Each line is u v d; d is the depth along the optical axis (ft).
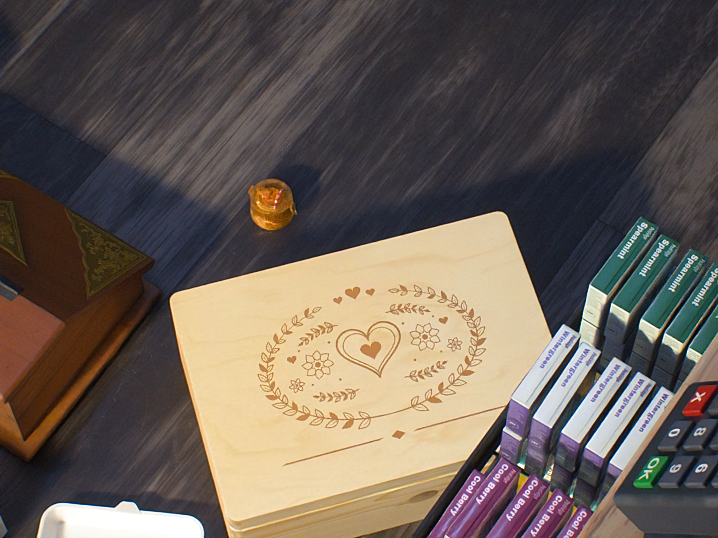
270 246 7.708
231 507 6.688
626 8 8.236
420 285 7.083
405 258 7.134
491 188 7.831
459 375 6.918
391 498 6.896
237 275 7.648
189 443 7.320
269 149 7.914
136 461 7.286
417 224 7.754
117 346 7.447
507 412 4.875
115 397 7.407
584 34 8.175
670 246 4.762
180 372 7.455
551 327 7.545
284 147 7.919
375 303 7.049
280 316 7.025
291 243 7.714
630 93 8.040
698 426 3.083
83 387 7.362
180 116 7.987
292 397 6.878
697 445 3.041
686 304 4.690
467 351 6.961
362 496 6.797
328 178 7.852
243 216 7.770
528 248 7.705
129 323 7.478
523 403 4.570
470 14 8.221
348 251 7.148
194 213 7.777
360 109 8.003
